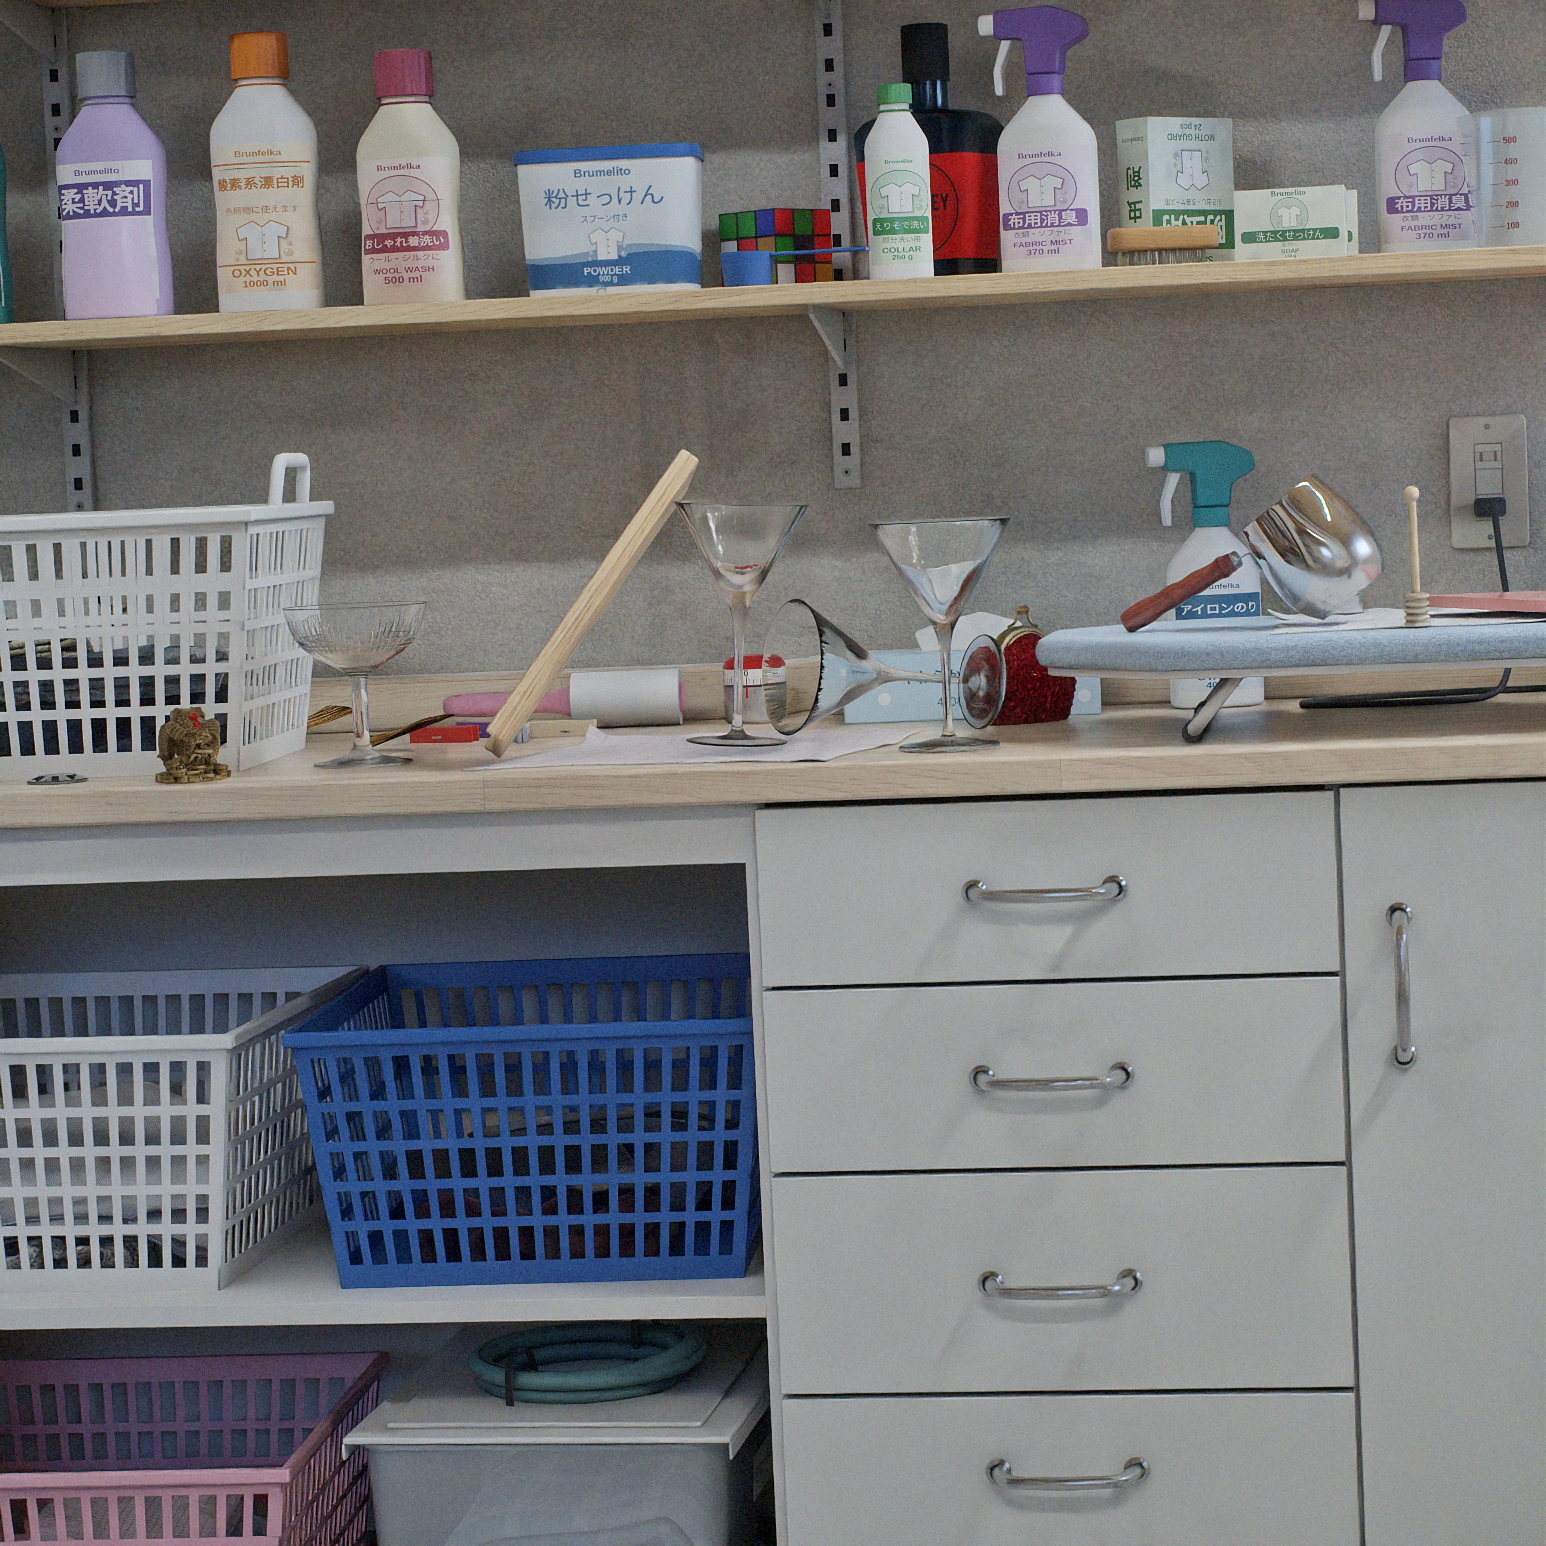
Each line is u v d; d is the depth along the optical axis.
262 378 3.732
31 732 3.331
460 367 3.706
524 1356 3.478
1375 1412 3.105
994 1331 3.140
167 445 3.749
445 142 3.504
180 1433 3.725
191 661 3.305
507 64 3.676
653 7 3.654
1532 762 3.035
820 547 3.676
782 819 3.127
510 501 3.711
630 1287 3.240
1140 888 3.095
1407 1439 3.103
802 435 3.670
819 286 3.396
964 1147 3.131
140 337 3.483
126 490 3.758
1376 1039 3.080
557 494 3.704
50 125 3.726
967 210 3.504
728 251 3.547
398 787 3.153
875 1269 3.148
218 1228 3.291
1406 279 3.466
